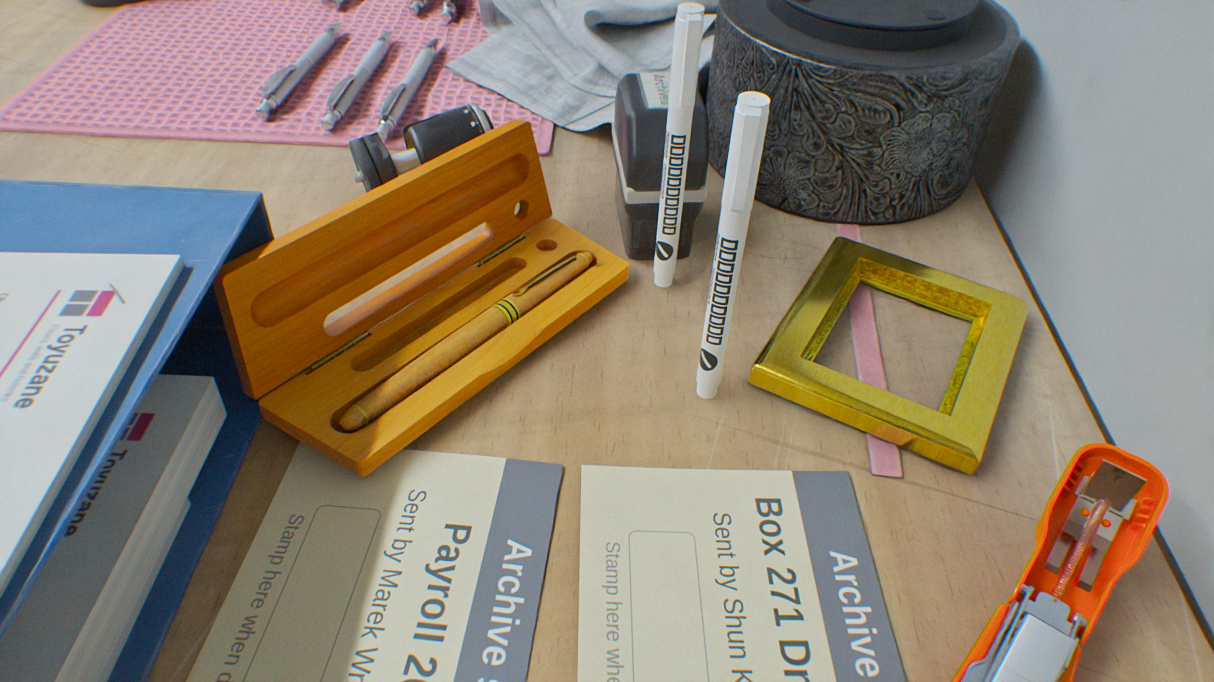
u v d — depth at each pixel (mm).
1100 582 296
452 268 406
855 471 346
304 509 323
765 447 354
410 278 399
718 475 341
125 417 255
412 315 389
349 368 362
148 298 288
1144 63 378
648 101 406
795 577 308
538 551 312
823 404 361
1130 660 290
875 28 428
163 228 325
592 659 282
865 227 473
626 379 380
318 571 303
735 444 354
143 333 280
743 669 283
